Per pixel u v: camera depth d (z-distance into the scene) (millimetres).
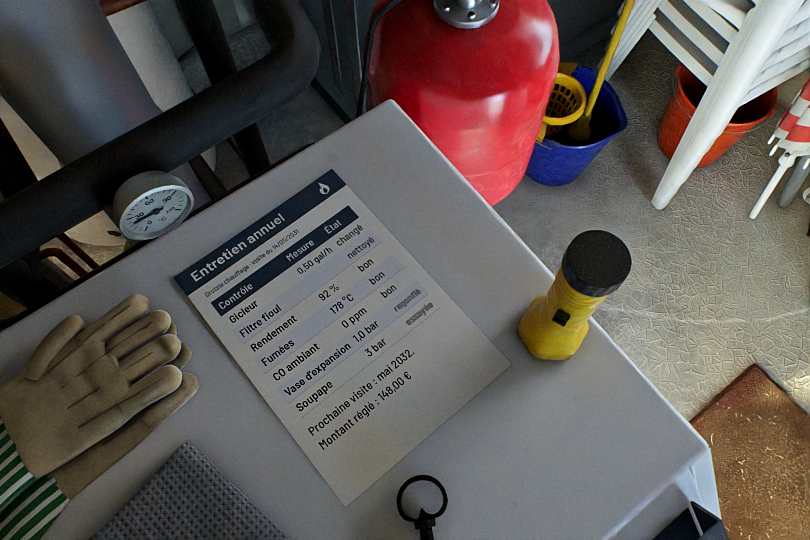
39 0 533
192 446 595
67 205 499
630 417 615
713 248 1883
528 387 626
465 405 619
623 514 580
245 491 588
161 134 517
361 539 571
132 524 565
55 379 605
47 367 609
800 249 1882
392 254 683
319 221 699
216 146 2027
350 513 580
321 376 630
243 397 622
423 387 626
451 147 886
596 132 1913
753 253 1876
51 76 592
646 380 630
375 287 668
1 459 576
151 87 1456
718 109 1539
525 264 679
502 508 582
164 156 522
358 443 604
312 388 625
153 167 522
